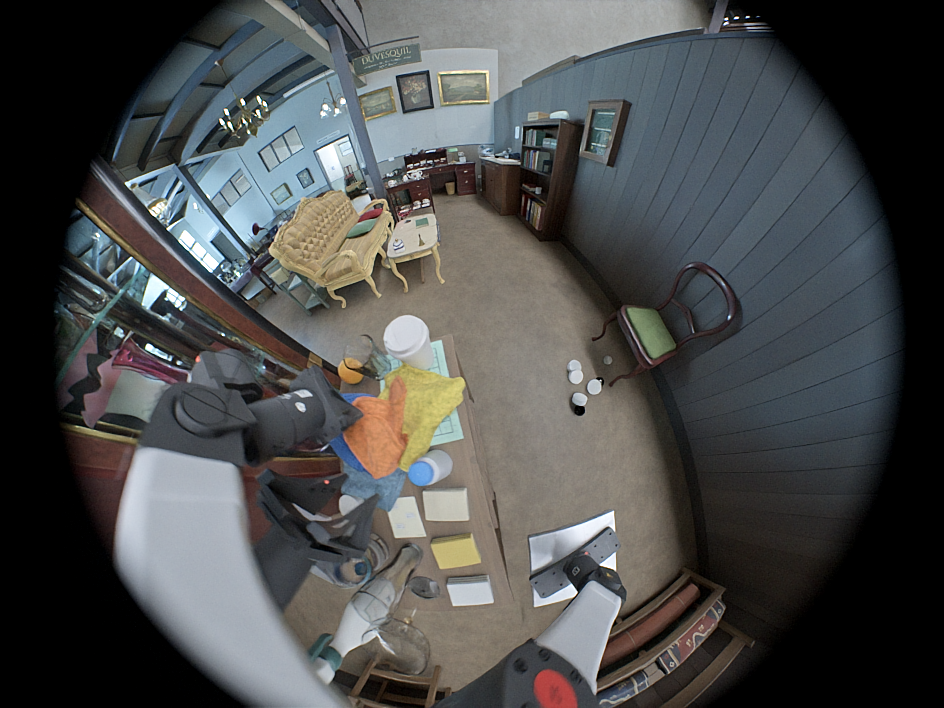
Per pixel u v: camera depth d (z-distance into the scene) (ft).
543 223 5.958
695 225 1.548
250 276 4.877
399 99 4.498
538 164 4.769
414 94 4.437
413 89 4.111
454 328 4.671
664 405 3.211
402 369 1.304
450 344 1.433
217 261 5.876
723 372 1.573
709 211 1.142
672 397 2.945
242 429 0.172
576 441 3.162
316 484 0.392
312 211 3.503
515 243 6.650
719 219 1.025
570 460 2.979
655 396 3.376
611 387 3.659
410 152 8.165
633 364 3.891
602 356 4.078
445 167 8.480
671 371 2.992
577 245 5.779
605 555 0.510
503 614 1.192
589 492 2.567
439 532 0.758
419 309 5.062
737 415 1.167
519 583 1.646
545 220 5.836
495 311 4.890
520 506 2.605
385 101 4.313
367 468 0.810
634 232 3.175
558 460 3.011
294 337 4.923
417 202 7.779
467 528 0.777
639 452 2.784
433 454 0.904
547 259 6.071
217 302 0.337
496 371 4.052
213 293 0.307
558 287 5.309
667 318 2.953
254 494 0.778
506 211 8.009
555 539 0.661
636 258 3.440
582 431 3.251
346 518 0.316
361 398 0.911
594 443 3.085
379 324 4.884
